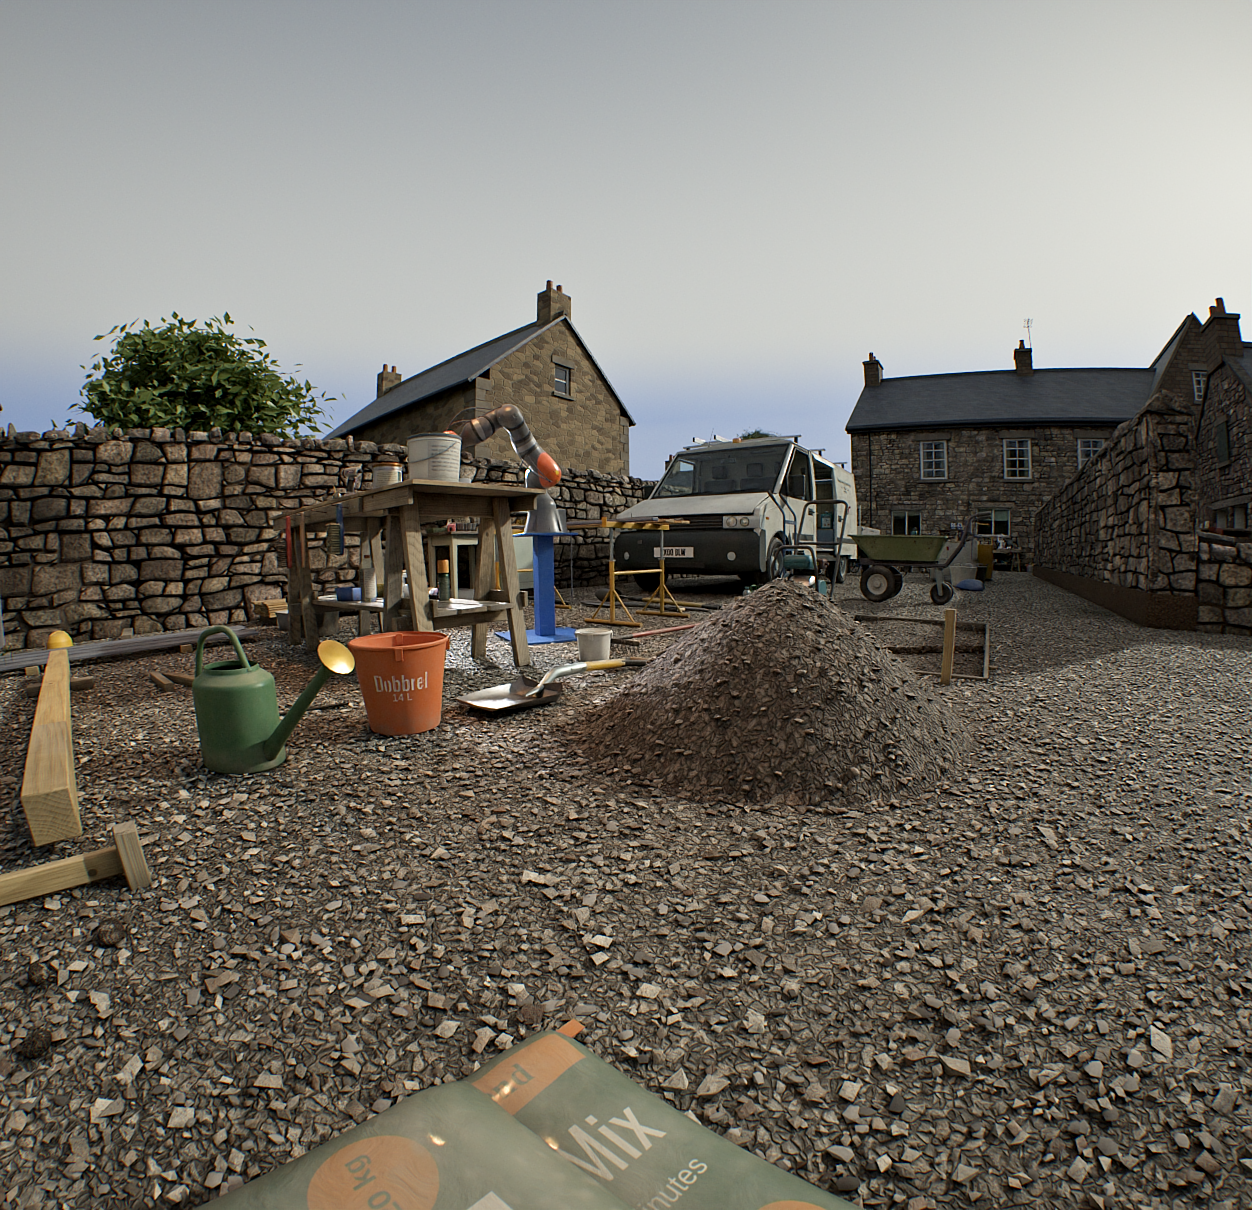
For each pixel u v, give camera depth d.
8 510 2.614
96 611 3.265
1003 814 0.936
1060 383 16.999
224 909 0.654
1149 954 0.470
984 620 3.880
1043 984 0.490
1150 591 3.293
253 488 4.308
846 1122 0.372
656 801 1.113
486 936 0.679
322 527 3.014
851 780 1.077
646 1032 0.514
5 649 2.644
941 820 0.948
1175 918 0.511
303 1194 0.177
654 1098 0.370
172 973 0.493
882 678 1.285
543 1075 0.375
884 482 19.727
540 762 1.343
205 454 3.901
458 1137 0.238
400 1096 0.400
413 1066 0.446
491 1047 0.485
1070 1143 0.276
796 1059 0.462
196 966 0.523
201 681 1.136
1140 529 3.515
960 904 0.688
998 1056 0.407
